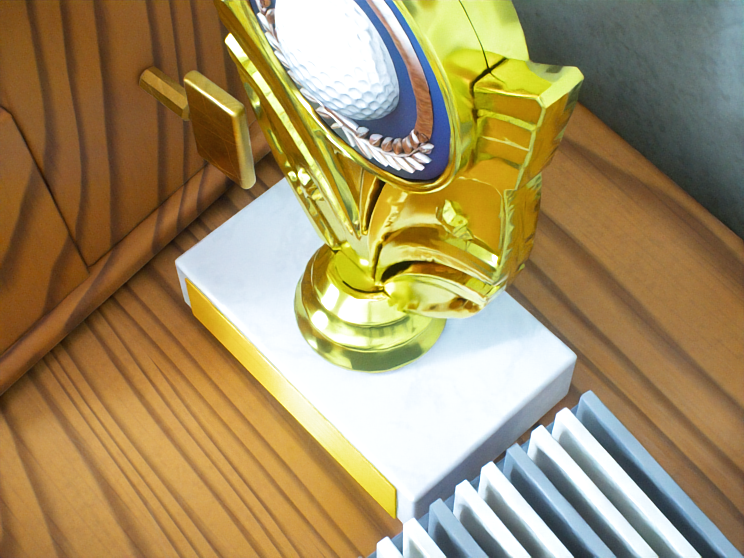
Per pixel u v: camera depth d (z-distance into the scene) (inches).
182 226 13.36
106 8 11.48
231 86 13.18
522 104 7.88
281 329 12.24
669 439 12.52
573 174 13.96
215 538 12.12
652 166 14.02
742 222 14.66
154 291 13.36
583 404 10.43
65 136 11.83
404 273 10.74
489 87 8.10
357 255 11.26
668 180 13.93
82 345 13.08
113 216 12.80
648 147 15.24
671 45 13.83
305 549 12.06
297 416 12.49
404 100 8.70
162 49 12.22
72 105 11.72
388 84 8.59
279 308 12.35
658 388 12.78
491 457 12.23
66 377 12.92
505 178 8.56
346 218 10.93
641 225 13.65
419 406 11.85
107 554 12.07
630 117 15.17
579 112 14.34
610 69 14.93
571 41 15.20
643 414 12.65
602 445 10.55
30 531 12.18
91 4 11.33
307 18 8.53
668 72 14.13
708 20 13.15
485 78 8.21
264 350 12.15
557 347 12.11
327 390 11.94
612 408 12.68
